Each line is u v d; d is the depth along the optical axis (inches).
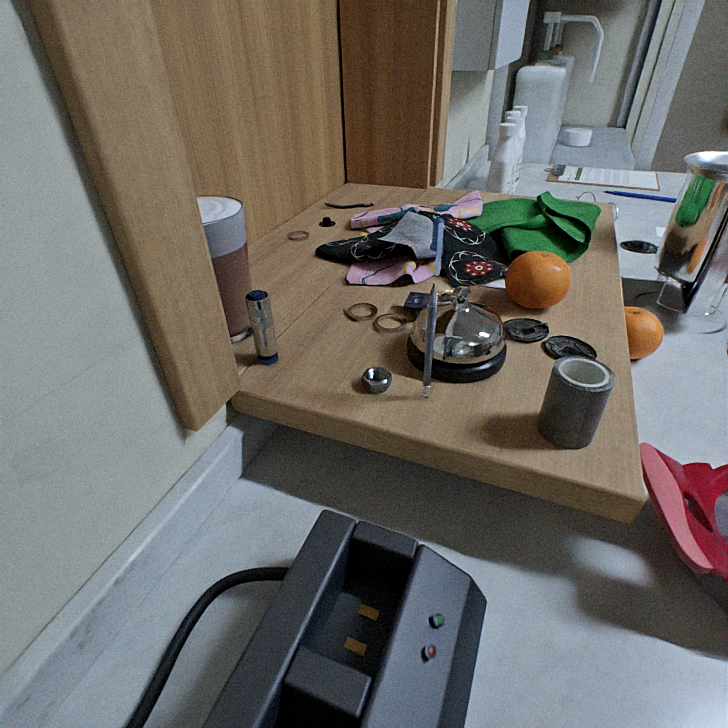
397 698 8.24
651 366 19.12
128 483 11.15
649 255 28.26
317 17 25.39
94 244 8.99
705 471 12.73
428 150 29.59
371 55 27.74
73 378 9.17
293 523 13.37
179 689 10.04
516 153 33.92
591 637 10.71
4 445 8.17
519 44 37.64
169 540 12.04
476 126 43.14
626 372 14.29
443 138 30.43
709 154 21.59
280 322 17.20
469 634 9.79
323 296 18.82
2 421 8.05
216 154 20.24
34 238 7.91
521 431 12.31
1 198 7.31
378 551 10.49
